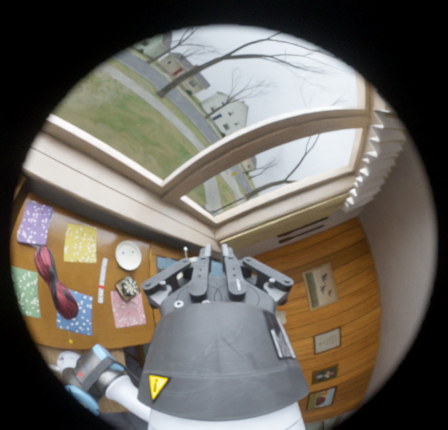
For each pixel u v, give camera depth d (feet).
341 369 1.742
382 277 1.978
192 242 2.234
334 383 1.515
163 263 1.837
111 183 1.049
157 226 1.618
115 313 0.916
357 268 2.935
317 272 3.790
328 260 3.682
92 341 0.511
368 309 2.170
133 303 1.173
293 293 4.068
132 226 1.852
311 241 4.188
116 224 1.667
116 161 1.004
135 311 1.149
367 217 2.597
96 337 0.577
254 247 4.171
